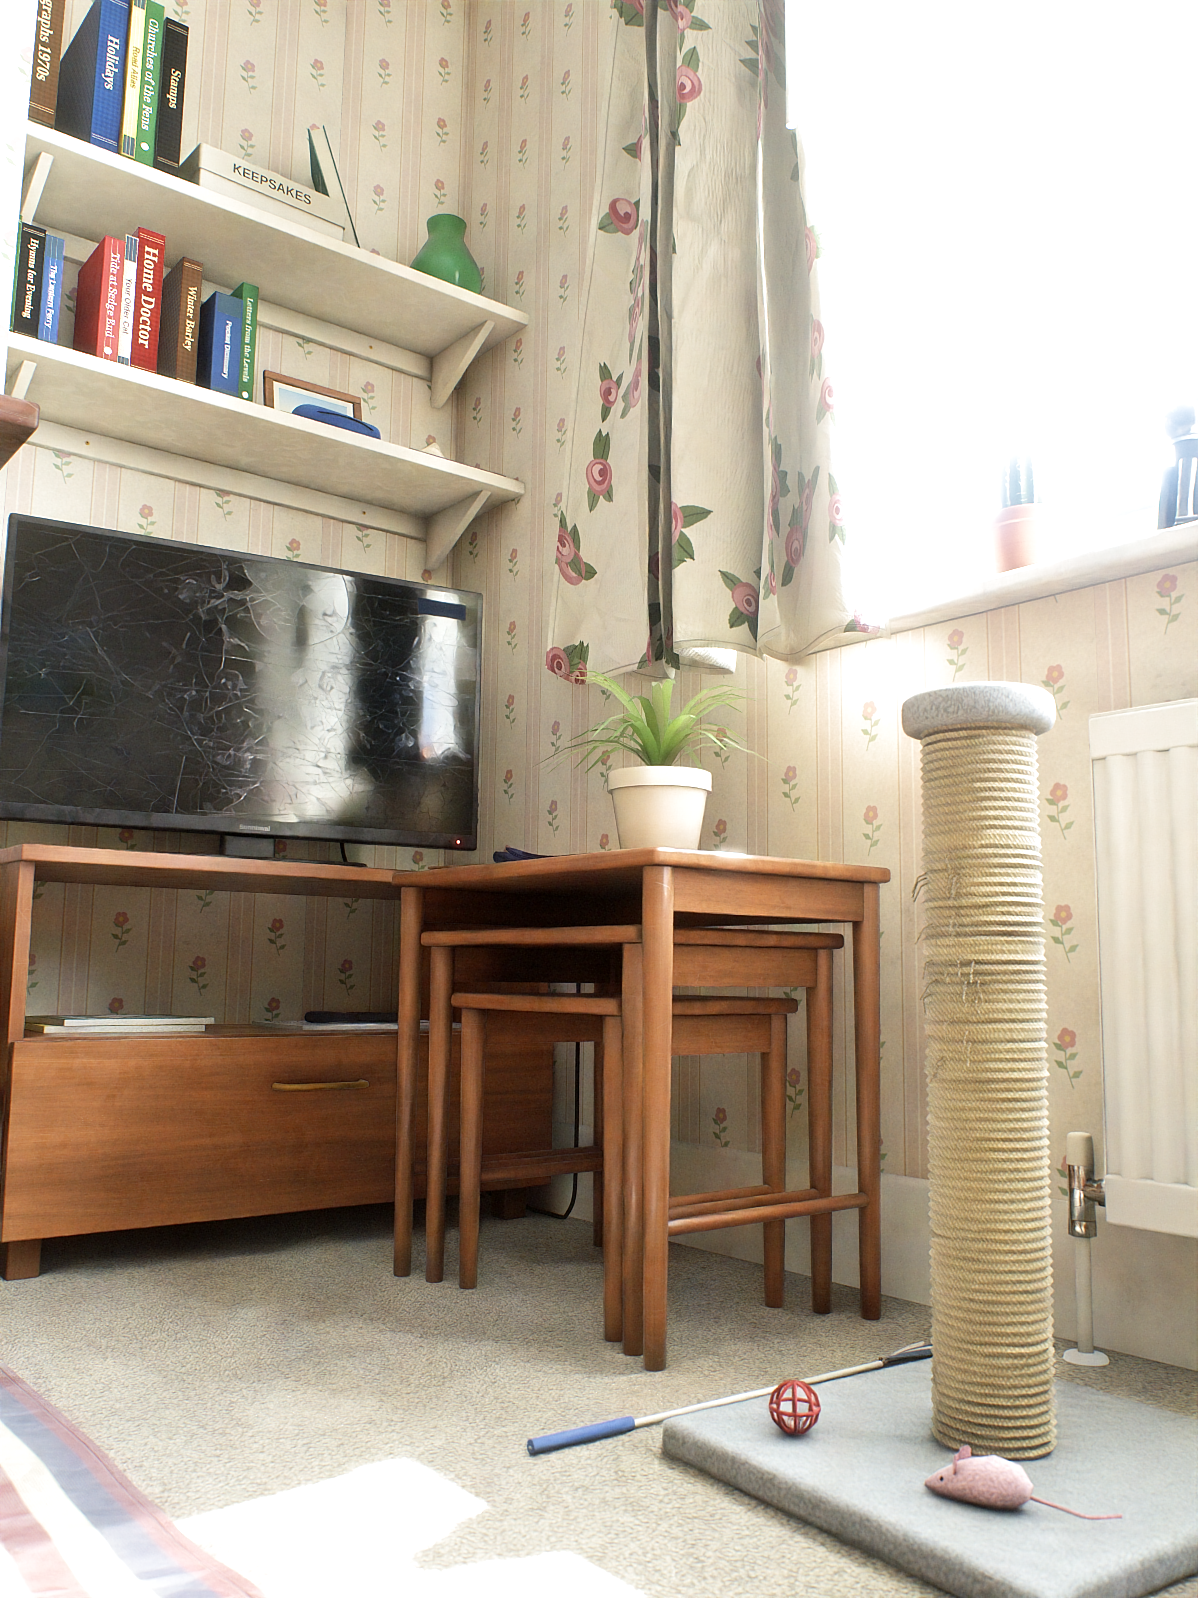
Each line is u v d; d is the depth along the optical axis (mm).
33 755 1781
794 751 1746
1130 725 1275
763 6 1669
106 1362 1229
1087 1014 1377
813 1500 876
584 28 2306
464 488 2289
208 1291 1510
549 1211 2059
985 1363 942
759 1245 1703
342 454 2144
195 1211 1645
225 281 2213
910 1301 1508
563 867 1387
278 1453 1004
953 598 1497
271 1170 1713
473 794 2114
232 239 2085
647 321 1737
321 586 2020
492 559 2382
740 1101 1764
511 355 2395
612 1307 1328
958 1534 805
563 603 1788
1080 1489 878
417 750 2072
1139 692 1364
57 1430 1015
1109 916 1280
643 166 1805
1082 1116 1370
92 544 1851
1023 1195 955
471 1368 1231
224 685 1926
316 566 2020
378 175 2471
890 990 1584
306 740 1981
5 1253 1546
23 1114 1529
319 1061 1771
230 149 2282
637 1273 1285
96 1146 1578
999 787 993
